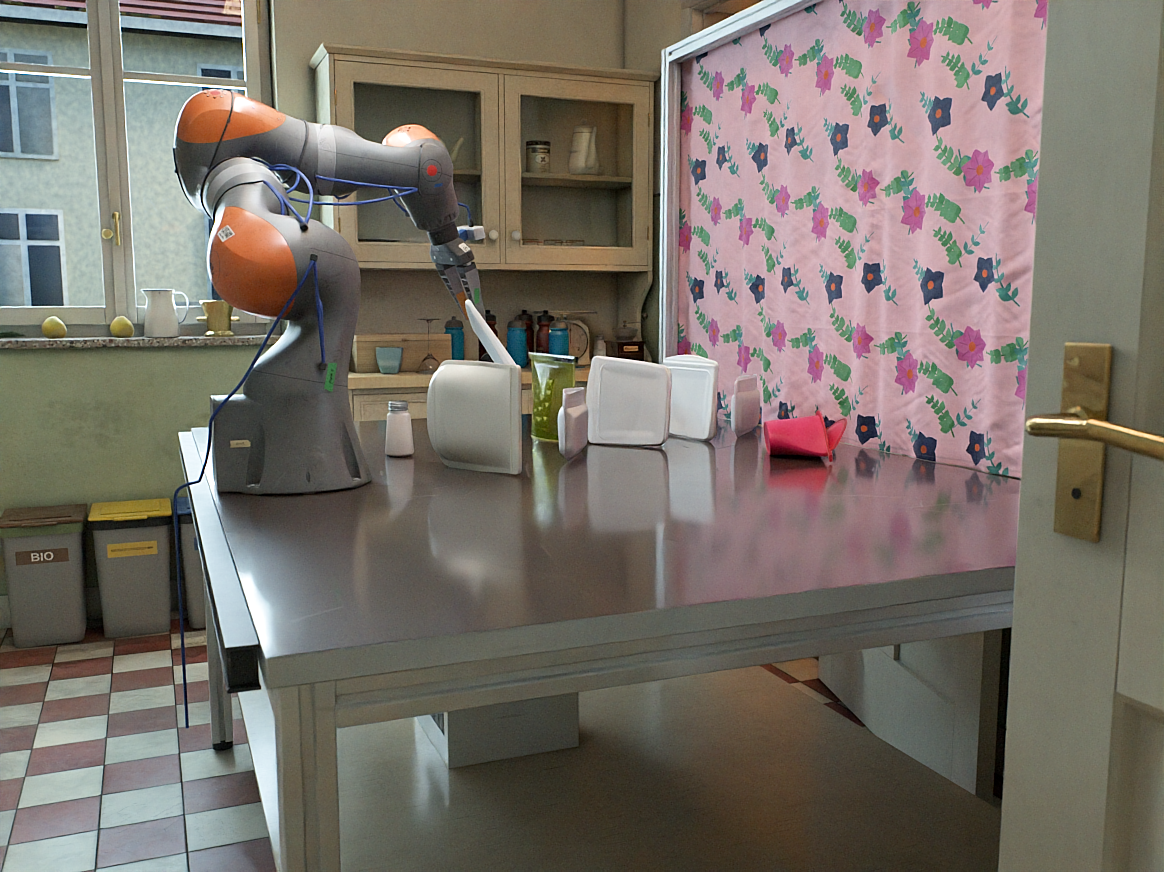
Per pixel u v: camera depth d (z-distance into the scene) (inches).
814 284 94.10
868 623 47.09
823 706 90.30
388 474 74.28
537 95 148.70
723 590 44.68
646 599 43.34
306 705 37.91
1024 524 34.19
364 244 142.11
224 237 65.63
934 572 47.63
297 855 38.03
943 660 92.43
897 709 100.87
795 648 45.21
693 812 71.64
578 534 55.33
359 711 38.23
